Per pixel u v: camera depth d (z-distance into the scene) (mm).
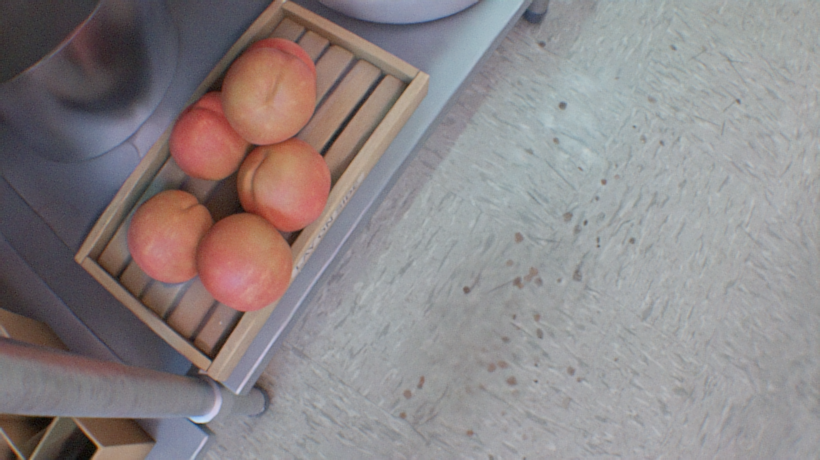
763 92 953
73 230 577
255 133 481
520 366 806
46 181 591
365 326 813
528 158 891
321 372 793
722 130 924
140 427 522
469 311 825
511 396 794
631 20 976
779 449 777
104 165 599
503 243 853
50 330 539
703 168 902
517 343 815
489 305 828
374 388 790
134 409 355
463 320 821
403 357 804
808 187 905
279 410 776
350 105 608
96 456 405
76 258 533
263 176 497
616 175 890
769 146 922
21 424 469
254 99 464
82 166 598
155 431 525
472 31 660
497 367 805
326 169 532
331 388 788
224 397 548
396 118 586
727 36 983
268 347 556
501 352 810
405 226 854
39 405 237
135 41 520
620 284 843
